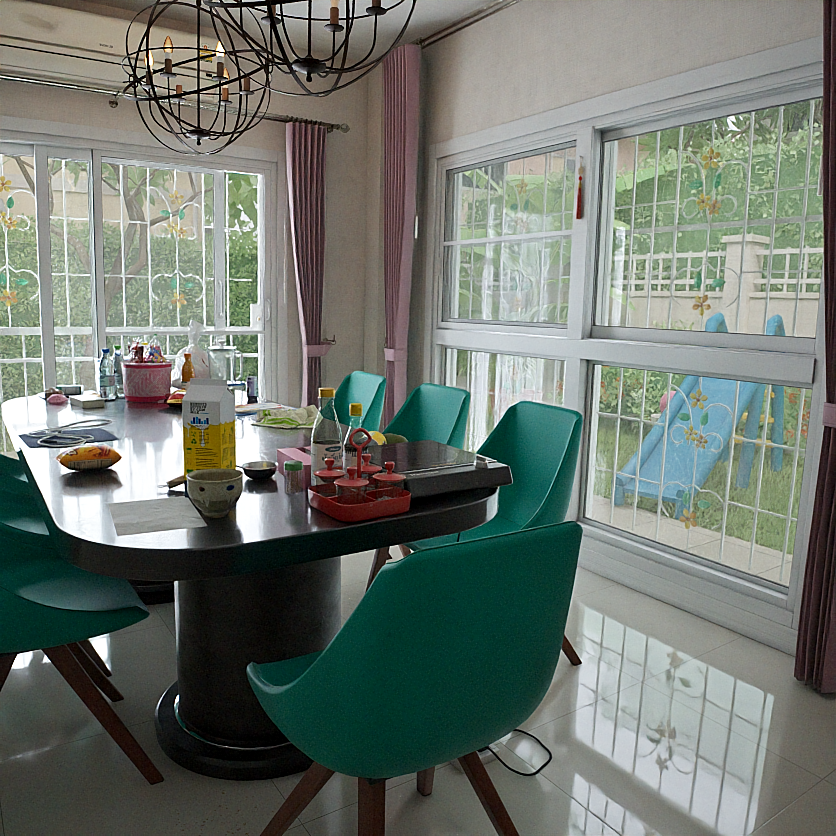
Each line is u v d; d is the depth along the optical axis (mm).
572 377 3236
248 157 4082
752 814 1630
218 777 1728
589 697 2151
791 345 2455
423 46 3893
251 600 1723
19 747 1809
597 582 3079
